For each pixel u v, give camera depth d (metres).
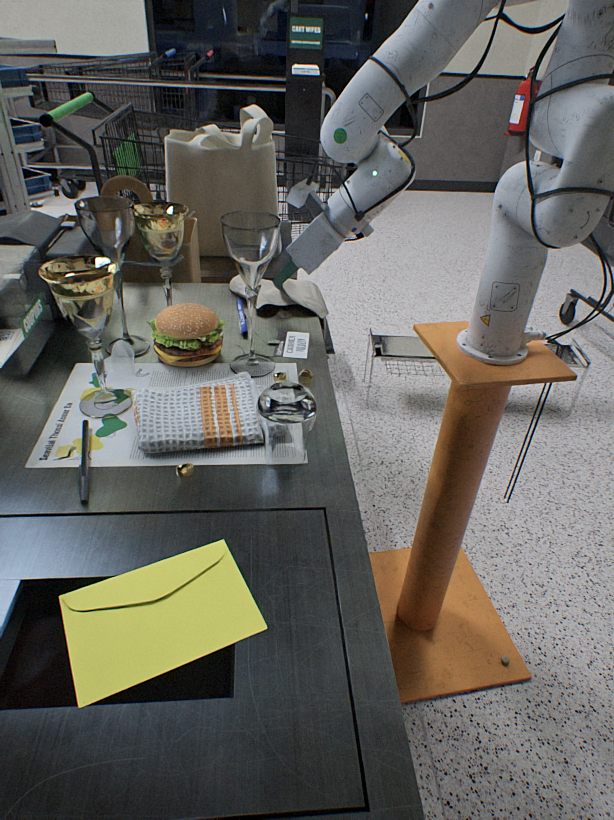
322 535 0.589
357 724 0.434
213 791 0.393
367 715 0.439
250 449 0.697
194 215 1.465
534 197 0.773
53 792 0.388
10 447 0.680
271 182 1.442
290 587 0.534
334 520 0.607
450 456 1.110
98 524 0.587
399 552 1.655
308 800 0.391
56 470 0.650
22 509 0.599
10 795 0.385
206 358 0.842
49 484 0.631
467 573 1.603
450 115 4.800
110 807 0.382
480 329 0.956
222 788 0.394
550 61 0.755
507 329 0.934
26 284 0.807
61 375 0.814
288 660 0.474
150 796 0.388
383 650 0.485
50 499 0.612
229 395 0.752
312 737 0.425
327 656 0.479
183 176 1.415
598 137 0.700
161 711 0.435
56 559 0.548
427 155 4.979
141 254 1.161
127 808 0.382
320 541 0.582
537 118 0.773
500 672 1.364
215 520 0.599
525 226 0.819
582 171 0.722
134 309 0.999
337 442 0.717
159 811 0.381
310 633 0.496
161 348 0.830
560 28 0.738
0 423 0.717
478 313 0.951
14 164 2.057
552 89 0.746
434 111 4.772
